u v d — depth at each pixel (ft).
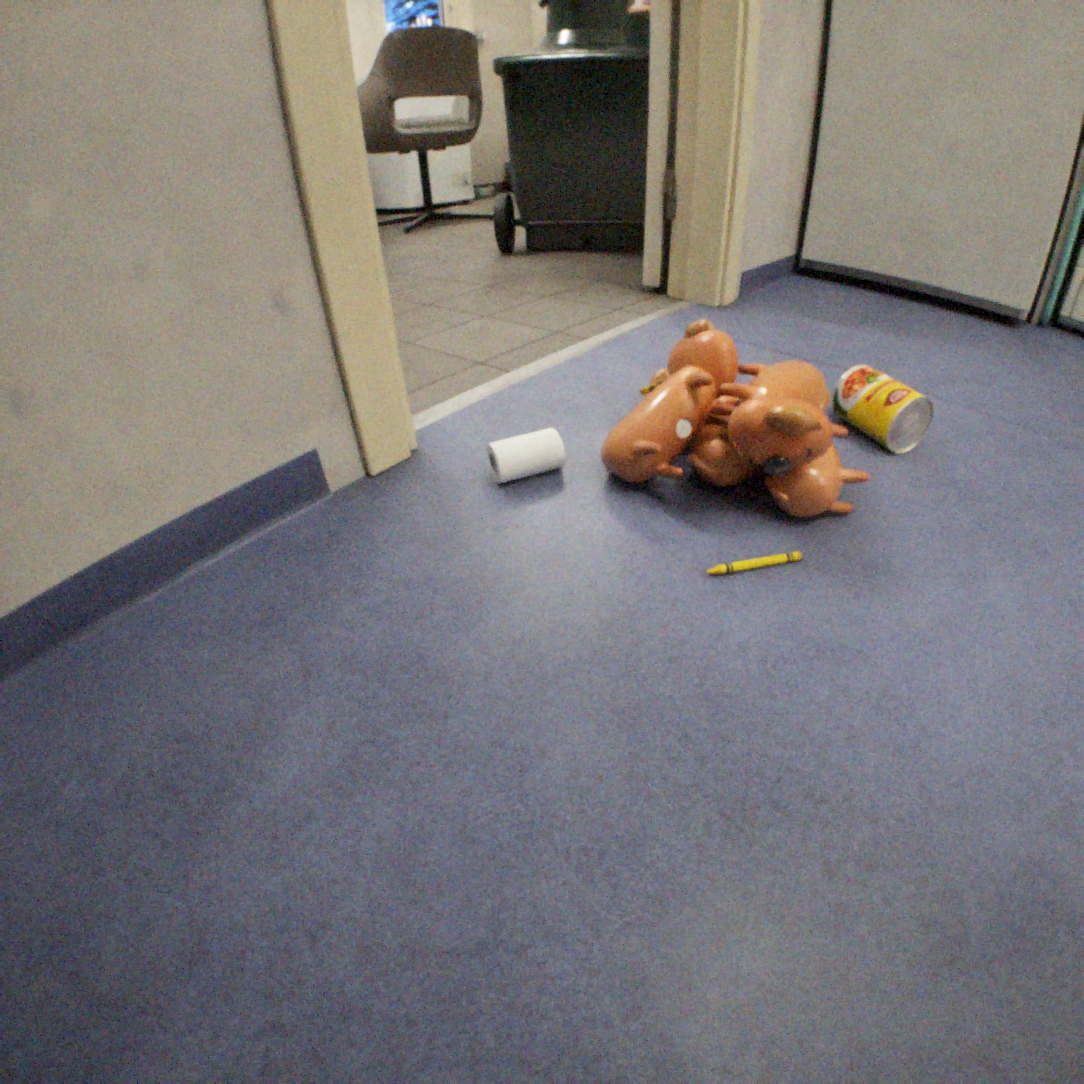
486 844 0.938
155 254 1.155
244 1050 0.649
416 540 1.655
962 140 3.012
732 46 2.564
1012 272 3.250
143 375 1.259
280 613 1.425
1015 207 3.007
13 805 0.943
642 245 5.437
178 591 1.508
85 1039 0.614
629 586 1.459
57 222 0.950
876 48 3.024
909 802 0.931
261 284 1.402
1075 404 2.396
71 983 0.683
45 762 1.039
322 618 1.406
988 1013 0.614
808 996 0.696
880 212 3.699
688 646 1.287
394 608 1.428
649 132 3.212
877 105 3.266
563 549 1.593
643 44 3.948
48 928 0.752
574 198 5.016
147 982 0.711
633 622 1.356
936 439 2.062
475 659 1.284
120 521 1.354
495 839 0.945
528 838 0.945
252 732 1.130
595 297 3.847
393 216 9.830
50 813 0.941
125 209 1.053
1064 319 3.518
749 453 1.460
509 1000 0.730
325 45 1.169
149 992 0.698
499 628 1.360
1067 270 4.094
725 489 1.807
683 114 3.023
